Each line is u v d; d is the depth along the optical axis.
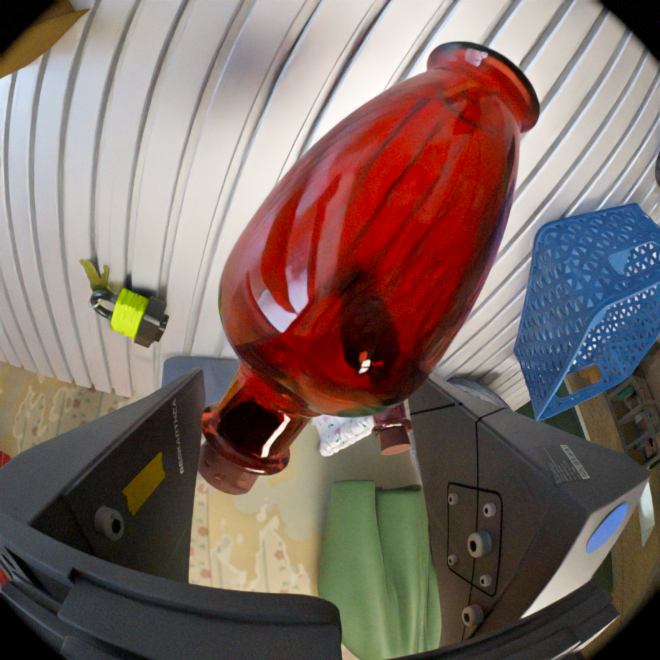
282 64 0.165
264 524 0.825
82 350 0.360
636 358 0.329
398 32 0.141
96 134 0.164
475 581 0.051
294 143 0.204
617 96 0.143
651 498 1.821
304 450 1.032
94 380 0.403
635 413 2.037
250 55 0.148
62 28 0.074
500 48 0.141
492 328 0.400
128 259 0.271
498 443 0.054
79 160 0.174
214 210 0.237
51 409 0.723
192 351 0.371
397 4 0.123
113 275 0.267
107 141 0.170
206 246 0.276
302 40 0.144
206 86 0.168
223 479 0.091
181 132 0.182
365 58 0.157
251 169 0.215
